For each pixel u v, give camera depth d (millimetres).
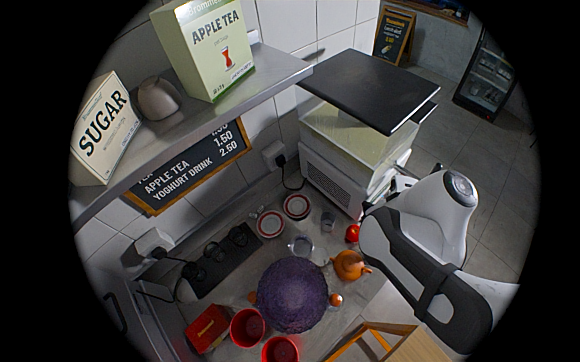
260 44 481
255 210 873
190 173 581
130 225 539
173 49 288
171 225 656
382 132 435
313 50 642
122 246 554
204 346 549
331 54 709
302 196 882
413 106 464
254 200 885
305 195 880
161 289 663
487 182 1887
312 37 607
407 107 463
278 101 673
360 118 460
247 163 745
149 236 584
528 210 1676
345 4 607
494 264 1465
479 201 1783
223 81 355
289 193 909
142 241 575
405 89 502
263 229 814
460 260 297
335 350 1270
